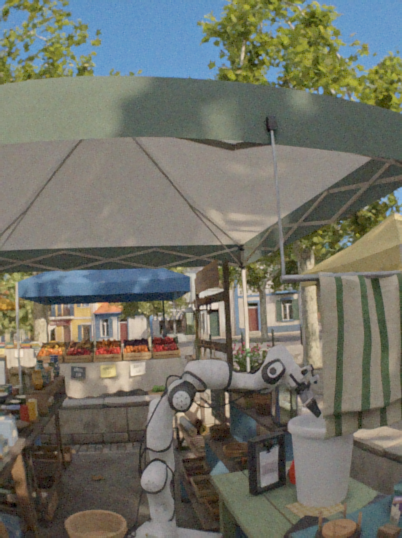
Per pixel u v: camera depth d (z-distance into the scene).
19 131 1.154
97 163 3.135
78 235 3.839
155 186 3.459
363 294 1.329
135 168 3.265
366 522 0.879
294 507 1.458
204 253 4.406
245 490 1.702
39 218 3.514
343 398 1.292
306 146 1.389
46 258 3.992
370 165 2.115
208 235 4.232
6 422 1.860
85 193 3.347
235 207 3.425
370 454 2.551
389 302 1.362
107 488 3.332
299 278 1.295
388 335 1.346
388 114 1.517
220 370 1.568
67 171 3.147
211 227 4.105
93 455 4.304
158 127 1.254
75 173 3.174
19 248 3.904
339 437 1.422
